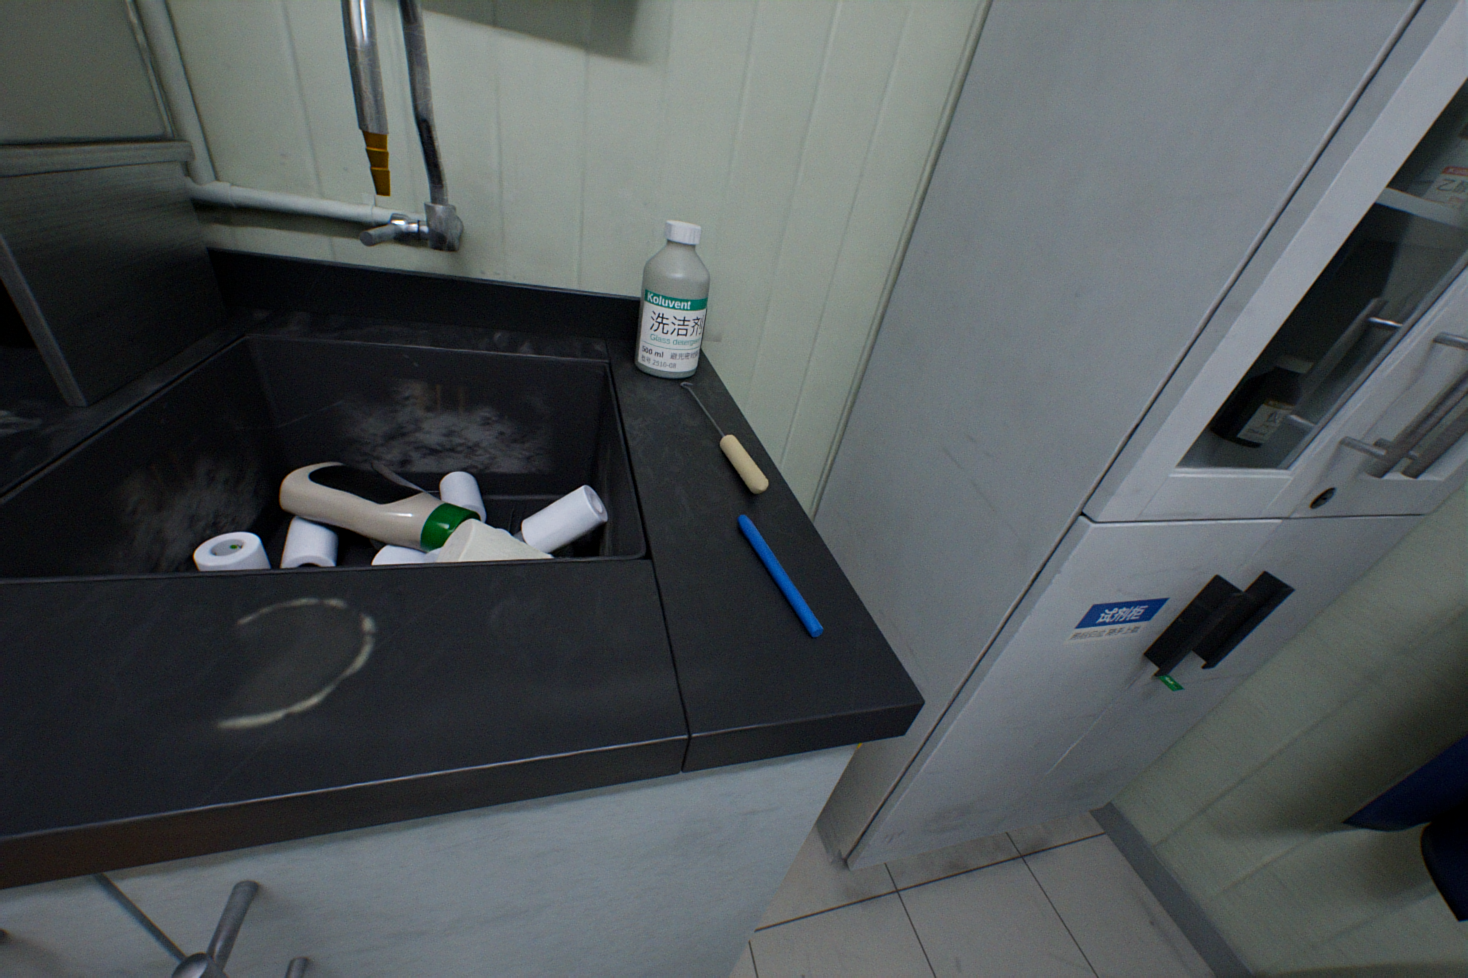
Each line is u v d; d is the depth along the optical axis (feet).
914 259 2.498
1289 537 2.052
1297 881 2.748
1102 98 1.643
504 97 1.904
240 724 0.728
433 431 2.080
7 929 0.767
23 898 0.739
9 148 1.044
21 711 0.694
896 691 0.976
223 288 1.909
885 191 2.435
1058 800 3.232
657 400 1.898
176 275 1.560
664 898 1.349
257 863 0.831
